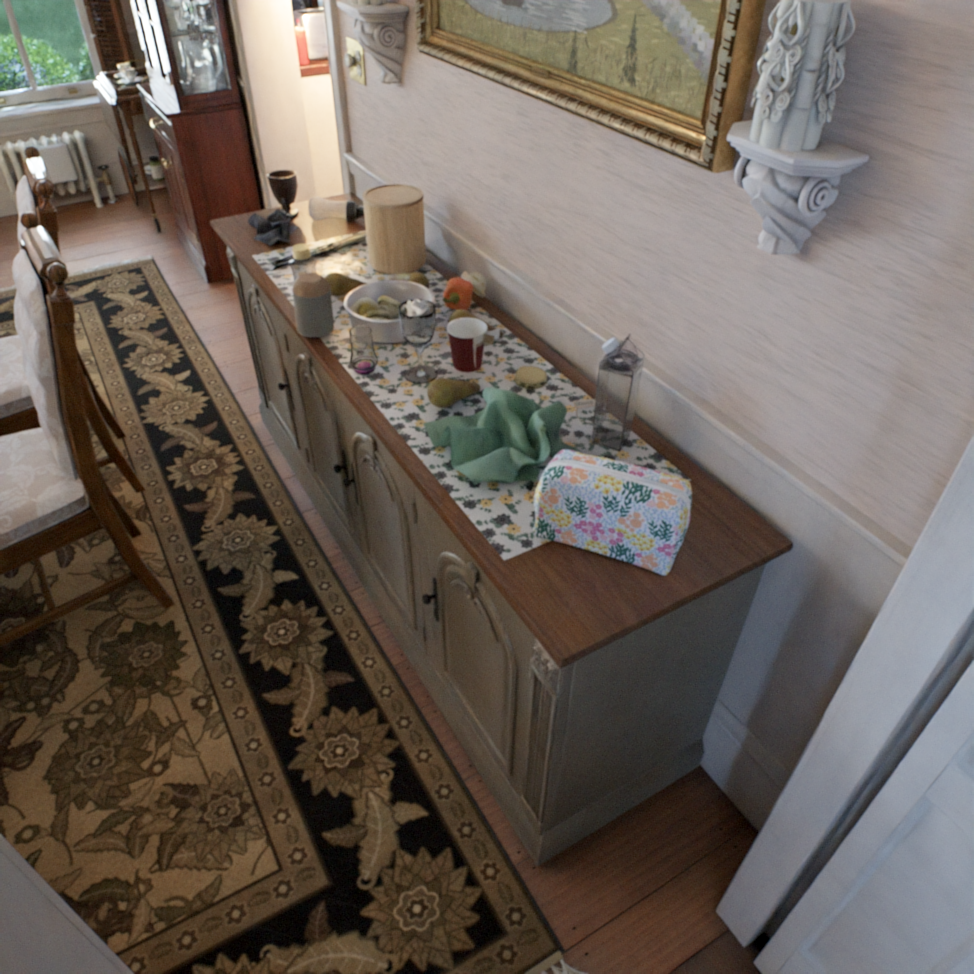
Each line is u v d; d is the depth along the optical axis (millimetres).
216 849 1639
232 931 1513
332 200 2489
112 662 2013
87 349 3248
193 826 1678
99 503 1848
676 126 1200
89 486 1807
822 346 1130
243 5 3029
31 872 391
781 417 1249
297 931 1514
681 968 1472
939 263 932
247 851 1637
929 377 995
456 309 1883
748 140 1001
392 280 1883
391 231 1963
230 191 3544
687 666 1445
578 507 1208
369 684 1966
